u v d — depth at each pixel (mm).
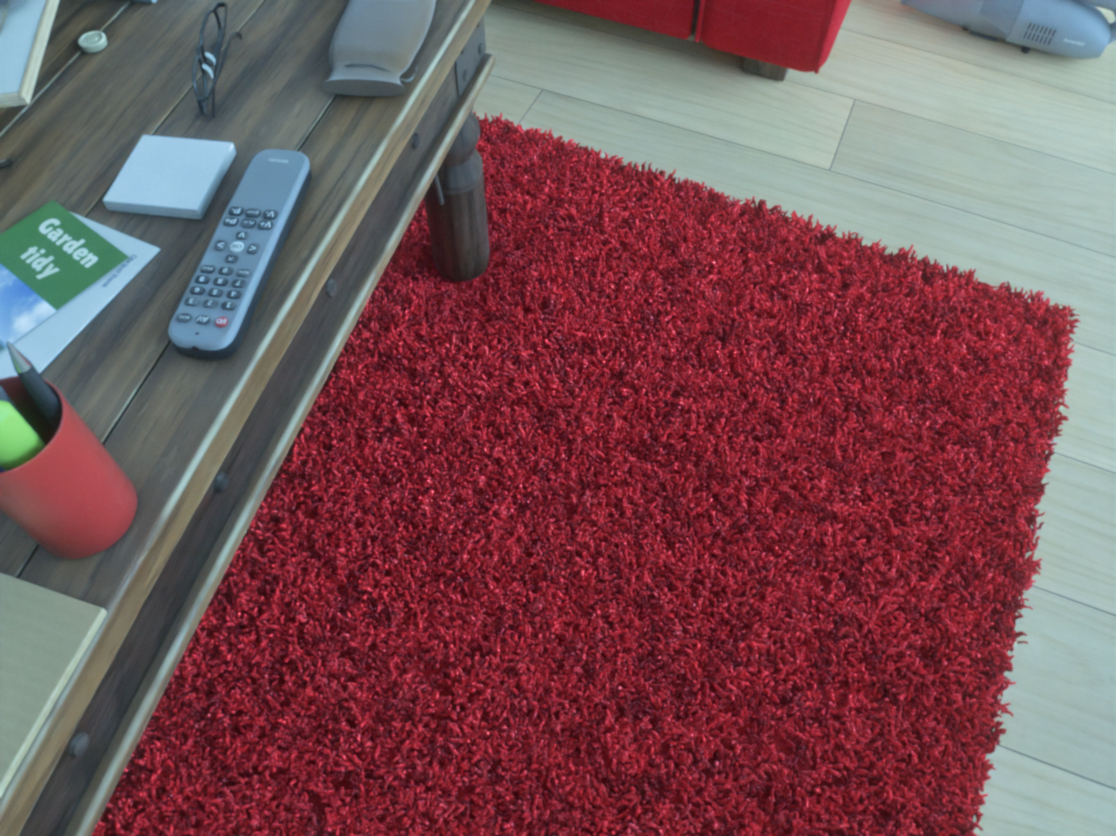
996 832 831
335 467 1010
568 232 1215
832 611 922
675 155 1352
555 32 1522
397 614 910
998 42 1543
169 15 800
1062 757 871
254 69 755
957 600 934
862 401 1077
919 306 1163
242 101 731
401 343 1102
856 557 957
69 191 670
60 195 667
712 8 1343
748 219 1243
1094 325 1184
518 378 1077
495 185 1265
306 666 881
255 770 834
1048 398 1077
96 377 574
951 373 1099
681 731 850
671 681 891
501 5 1565
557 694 880
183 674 874
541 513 992
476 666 884
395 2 764
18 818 443
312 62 761
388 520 971
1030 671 920
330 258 656
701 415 1055
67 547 488
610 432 1041
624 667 887
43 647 467
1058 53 1496
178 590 600
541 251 1205
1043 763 868
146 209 651
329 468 1012
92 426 553
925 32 1552
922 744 850
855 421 1052
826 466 1032
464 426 1046
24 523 463
